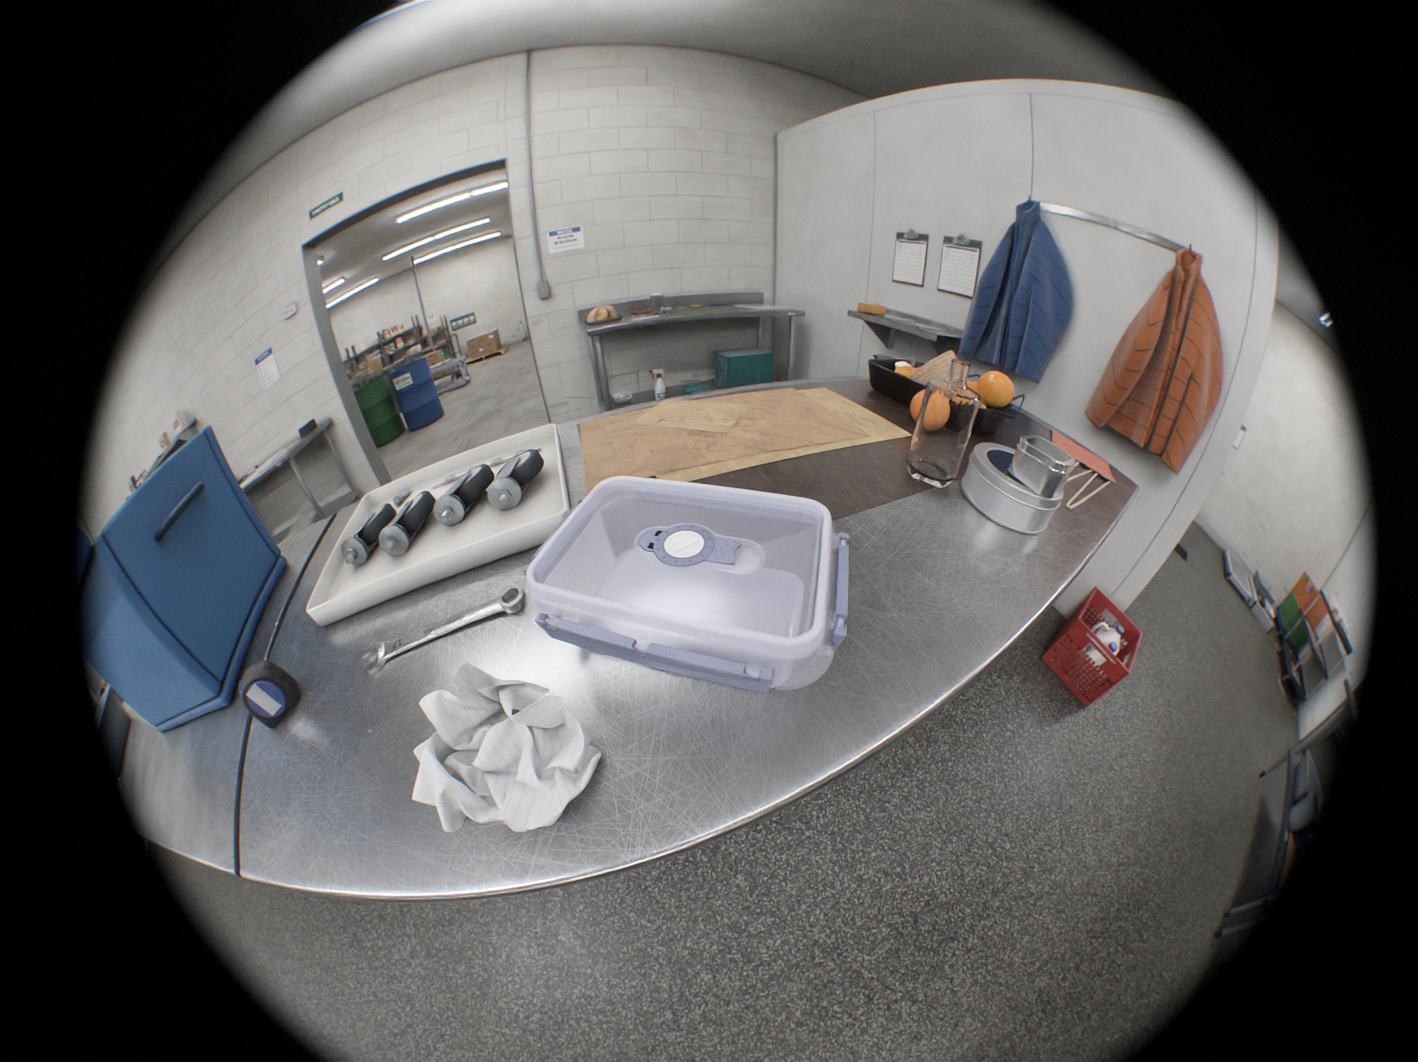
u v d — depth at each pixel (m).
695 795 0.203
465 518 0.419
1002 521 0.396
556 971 0.478
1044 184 0.531
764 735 0.233
